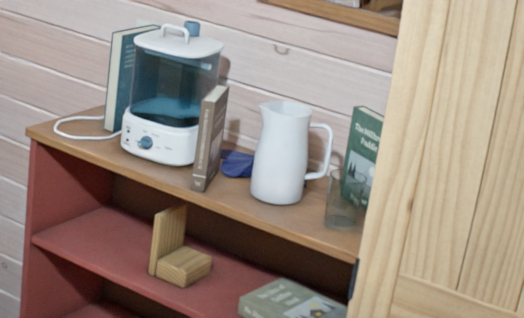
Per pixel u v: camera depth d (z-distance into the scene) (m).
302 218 2.066
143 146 2.258
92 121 2.488
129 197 2.667
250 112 2.418
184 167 2.267
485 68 1.428
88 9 2.666
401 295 1.553
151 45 2.221
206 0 2.444
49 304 2.590
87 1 2.664
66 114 2.768
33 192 2.433
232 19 2.409
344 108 2.269
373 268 1.576
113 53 2.392
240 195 2.149
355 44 2.230
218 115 2.147
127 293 2.725
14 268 2.991
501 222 1.446
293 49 2.324
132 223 2.598
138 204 2.653
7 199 2.960
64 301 2.640
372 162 2.117
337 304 2.207
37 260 2.507
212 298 2.263
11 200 2.951
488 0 1.411
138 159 2.283
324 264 2.347
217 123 2.152
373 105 2.225
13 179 2.932
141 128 2.263
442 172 1.492
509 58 1.405
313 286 2.366
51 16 2.746
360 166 2.152
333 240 1.978
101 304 2.740
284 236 2.016
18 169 2.913
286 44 2.340
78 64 2.715
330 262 2.337
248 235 2.462
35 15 2.781
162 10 2.531
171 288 2.288
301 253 2.380
